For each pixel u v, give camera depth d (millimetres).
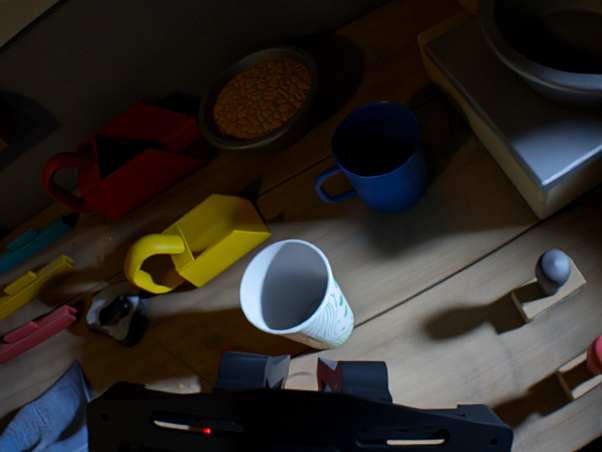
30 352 609
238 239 519
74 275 651
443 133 529
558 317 377
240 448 149
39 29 567
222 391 152
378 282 470
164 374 510
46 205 783
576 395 319
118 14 592
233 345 497
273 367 209
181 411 151
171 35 639
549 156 357
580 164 345
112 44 620
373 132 519
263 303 424
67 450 474
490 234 446
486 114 402
